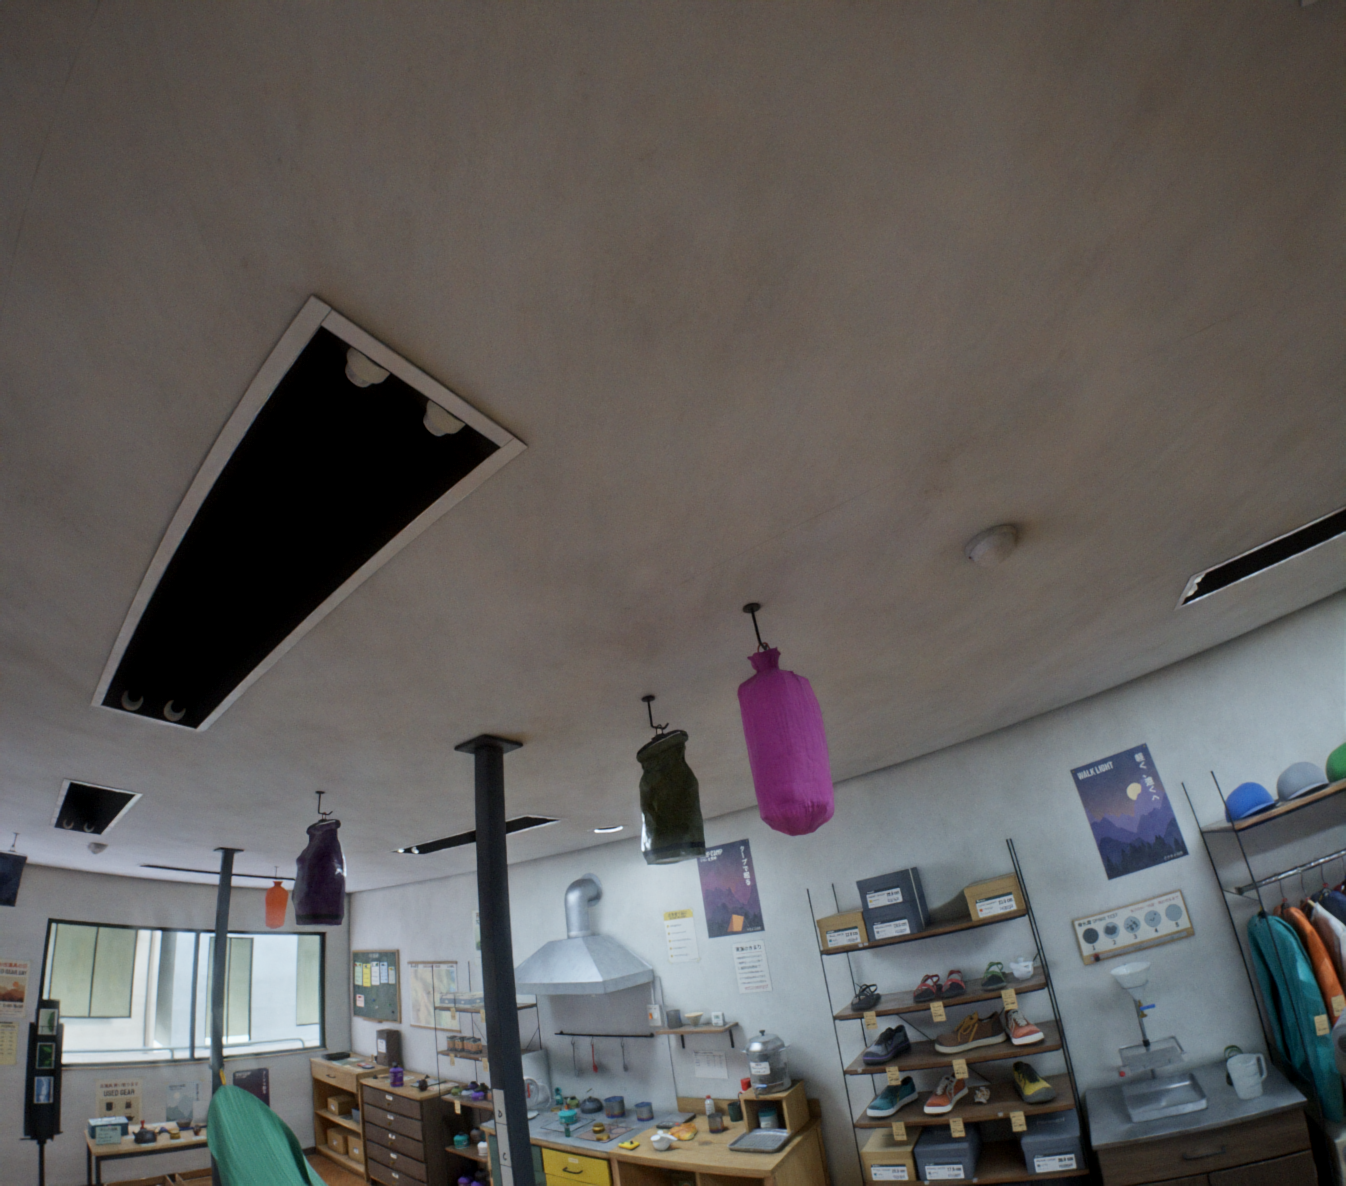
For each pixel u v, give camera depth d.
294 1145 1.817
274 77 0.275
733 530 0.844
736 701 1.507
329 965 4.695
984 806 2.400
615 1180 2.157
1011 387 0.647
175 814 1.898
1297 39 0.259
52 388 0.414
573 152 0.372
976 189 0.422
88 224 0.309
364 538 0.770
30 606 0.683
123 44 0.219
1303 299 0.514
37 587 0.652
